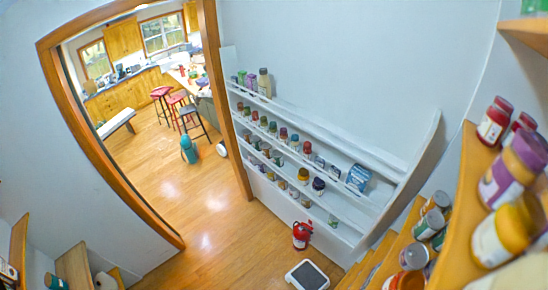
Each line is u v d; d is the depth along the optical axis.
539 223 0.065
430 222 0.424
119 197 0.925
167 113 3.674
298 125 0.805
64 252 0.540
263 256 1.622
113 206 0.897
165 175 2.364
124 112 2.894
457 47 0.342
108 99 3.106
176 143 2.906
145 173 2.363
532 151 0.110
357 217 0.914
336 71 0.669
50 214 0.470
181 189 2.202
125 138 3.011
